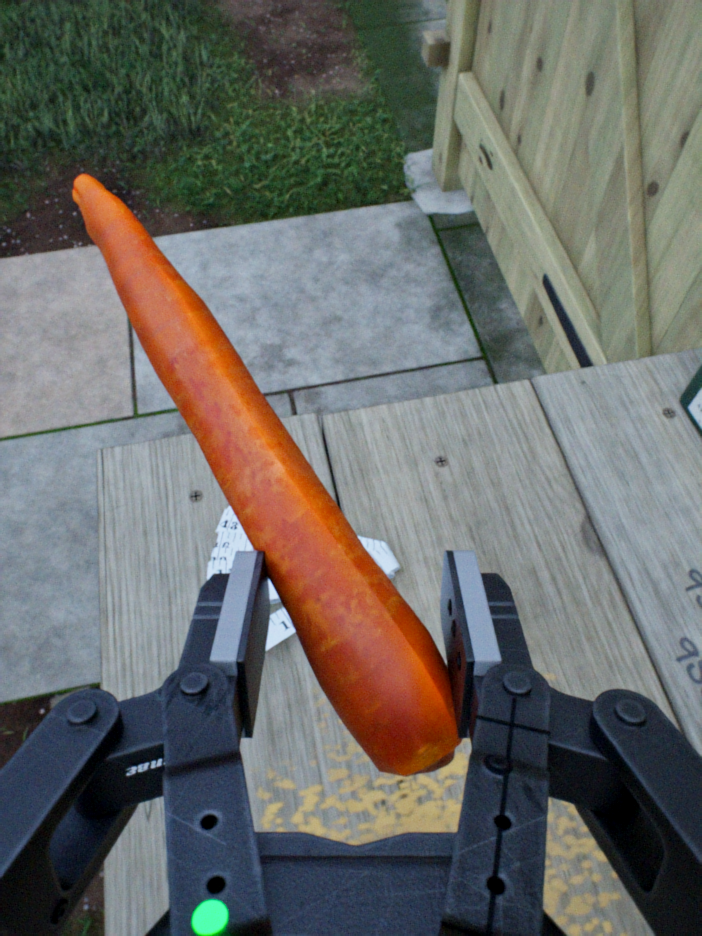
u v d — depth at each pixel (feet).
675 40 2.630
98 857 0.403
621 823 0.413
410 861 0.333
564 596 1.121
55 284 5.056
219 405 0.558
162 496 1.221
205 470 1.248
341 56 6.548
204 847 0.318
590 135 3.201
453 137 5.131
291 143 5.831
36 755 0.380
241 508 0.550
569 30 3.366
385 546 1.139
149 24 6.832
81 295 4.998
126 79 6.376
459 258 5.163
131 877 0.927
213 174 5.694
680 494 1.214
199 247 5.248
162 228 5.365
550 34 3.555
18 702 3.548
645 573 1.140
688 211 2.725
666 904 0.360
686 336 2.877
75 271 5.123
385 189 5.575
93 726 0.396
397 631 0.508
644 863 0.393
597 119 3.119
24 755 0.380
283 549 0.529
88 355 4.713
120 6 6.796
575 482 1.239
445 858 0.335
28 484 4.199
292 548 0.526
